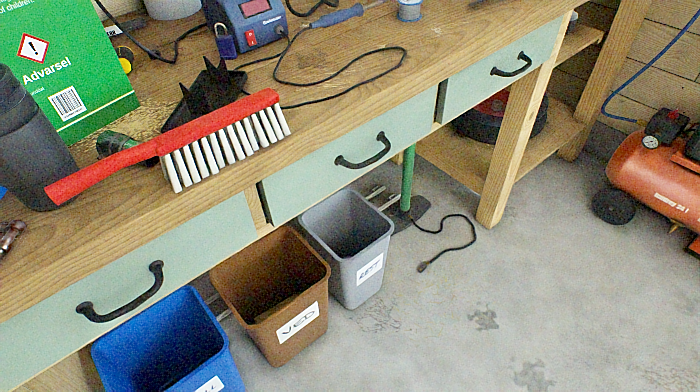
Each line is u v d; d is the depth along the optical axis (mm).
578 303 1388
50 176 487
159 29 862
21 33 506
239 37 751
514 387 1215
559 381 1222
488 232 1603
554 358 1268
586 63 1701
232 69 741
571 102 1834
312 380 1251
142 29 865
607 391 1198
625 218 1537
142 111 662
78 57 567
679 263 1477
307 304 1135
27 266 465
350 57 754
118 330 1035
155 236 539
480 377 1238
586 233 1582
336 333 1349
